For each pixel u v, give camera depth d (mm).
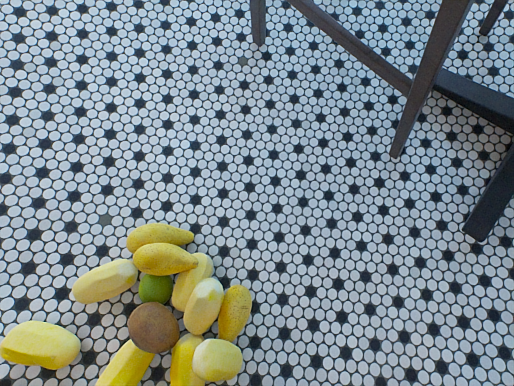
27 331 649
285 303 713
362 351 690
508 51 883
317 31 902
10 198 770
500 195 743
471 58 879
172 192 779
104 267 676
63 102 834
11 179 782
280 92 853
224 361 610
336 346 691
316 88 857
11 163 791
